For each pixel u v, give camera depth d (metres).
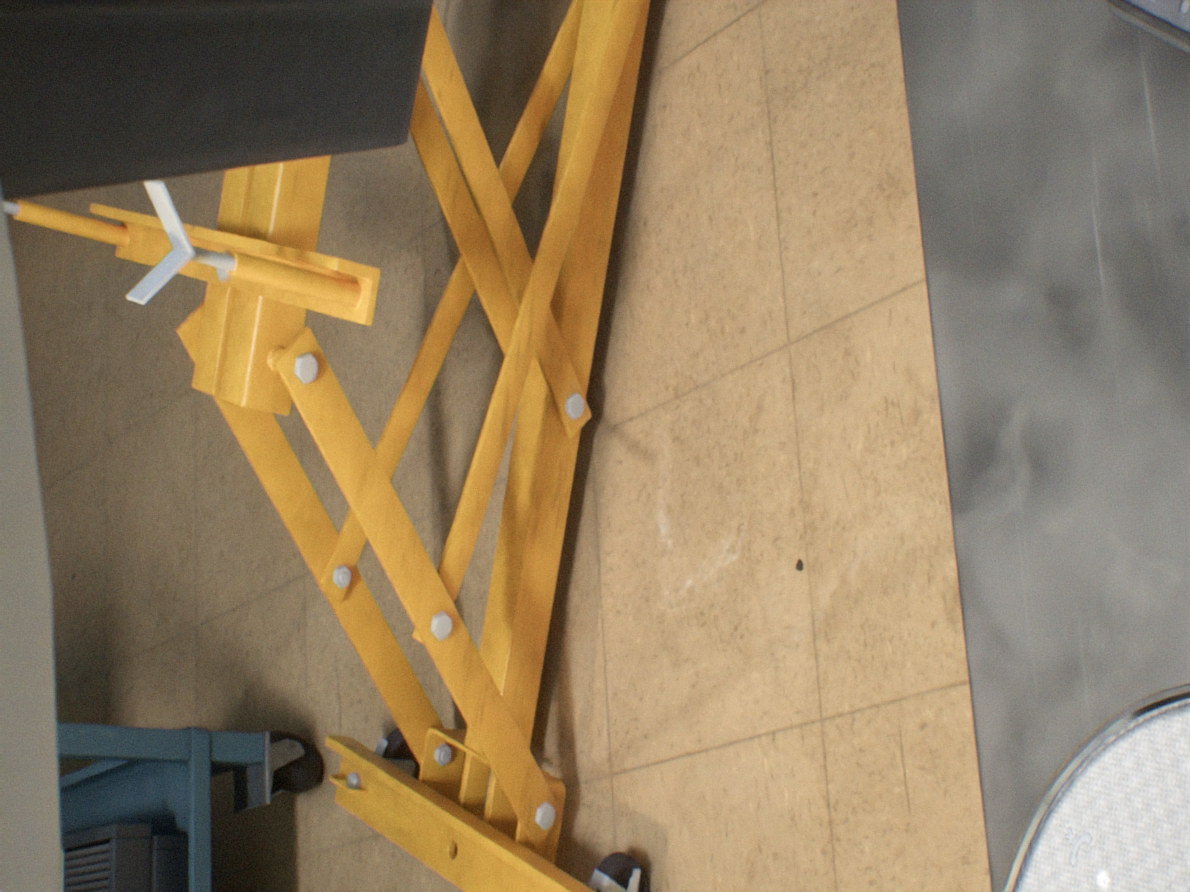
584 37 1.894
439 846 1.913
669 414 1.853
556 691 1.945
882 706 1.591
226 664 2.512
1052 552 0.426
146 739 2.073
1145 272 0.415
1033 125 0.444
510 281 1.805
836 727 1.630
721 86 1.847
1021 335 0.440
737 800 1.716
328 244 2.423
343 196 2.407
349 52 0.055
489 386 2.102
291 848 2.327
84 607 2.892
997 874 0.428
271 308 1.607
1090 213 0.428
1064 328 0.431
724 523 1.772
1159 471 0.406
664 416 1.858
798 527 1.694
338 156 2.429
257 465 1.790
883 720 1.589
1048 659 0.424
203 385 1.663
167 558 2.687
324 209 2.442
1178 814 0.357
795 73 1.765
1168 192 0.413
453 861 1.891
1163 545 0.403
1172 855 0.357
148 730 2.077
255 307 1.602
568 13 1.910
